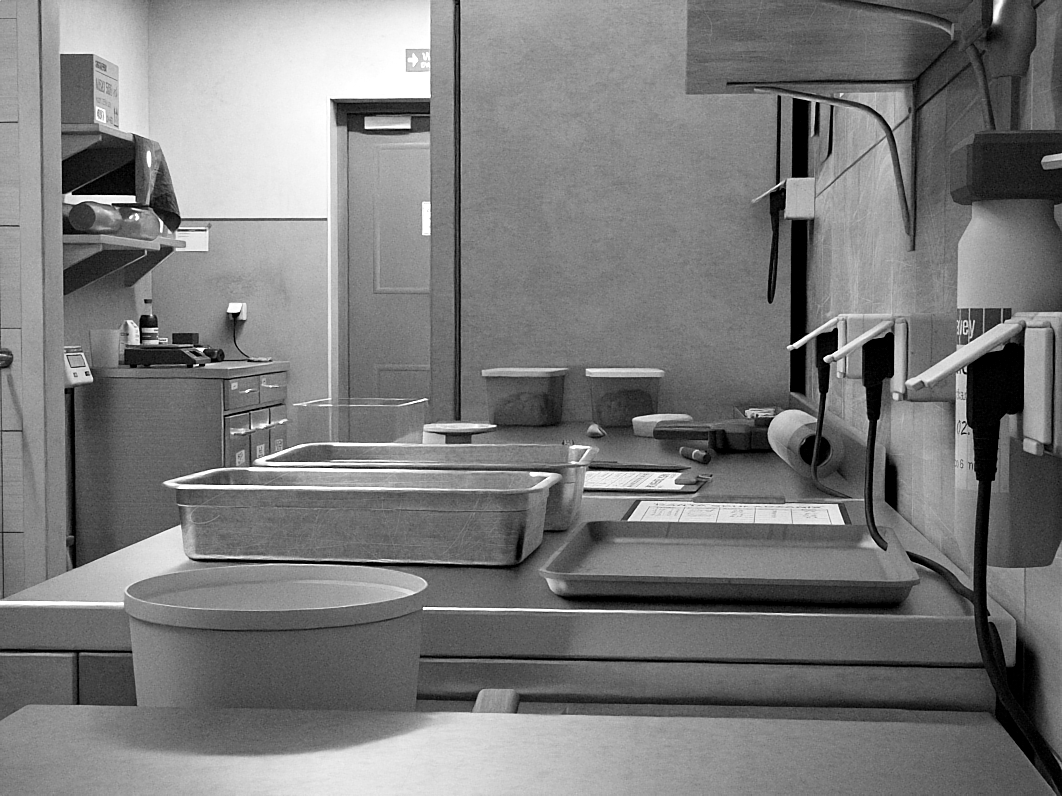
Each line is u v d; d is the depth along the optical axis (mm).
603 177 3385
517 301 3410
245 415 7007
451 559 1428
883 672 1205
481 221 3409
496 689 1150
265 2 7715
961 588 1270
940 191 1656
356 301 7946
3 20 4247
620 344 3397
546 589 1313
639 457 2531
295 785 632
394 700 847
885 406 2085
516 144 3396
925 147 1761
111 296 7281
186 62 7758
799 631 1207
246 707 811
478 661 1229
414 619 859
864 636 1204
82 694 1254
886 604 1238
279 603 949
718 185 3366
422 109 7838
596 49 3374
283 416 7677
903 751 683
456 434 2571
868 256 2285
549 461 1892
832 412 2809
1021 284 1041
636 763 664
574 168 3389
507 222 3405
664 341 3390
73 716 741
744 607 1234
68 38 6763
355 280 7941
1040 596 1190
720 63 1702
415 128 7885
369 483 1586
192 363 6749
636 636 1217
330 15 7693
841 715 1108
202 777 643
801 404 3027
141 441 6762
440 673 1231
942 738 704
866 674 1206
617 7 3367
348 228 7919
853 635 1204
